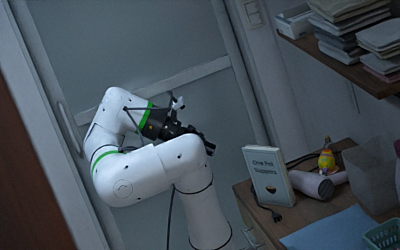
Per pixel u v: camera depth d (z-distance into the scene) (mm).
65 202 3520
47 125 3387
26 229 968
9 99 909
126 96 2611
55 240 978
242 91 3545
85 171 3579
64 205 3524
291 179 2712
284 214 2636
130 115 2591
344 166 2756
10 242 971
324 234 2446
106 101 2615
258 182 2703
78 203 3529
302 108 3418
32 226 967
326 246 2390
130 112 2602
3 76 901
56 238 977
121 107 2600
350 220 2459
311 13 2388
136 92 3482
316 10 2151
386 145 2585
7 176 941
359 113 2726
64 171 3469
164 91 3497
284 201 2663
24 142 929
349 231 2411
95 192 3620
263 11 3334
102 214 3662
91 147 2550
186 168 2228
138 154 2230
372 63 1959
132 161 2221
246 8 3307
